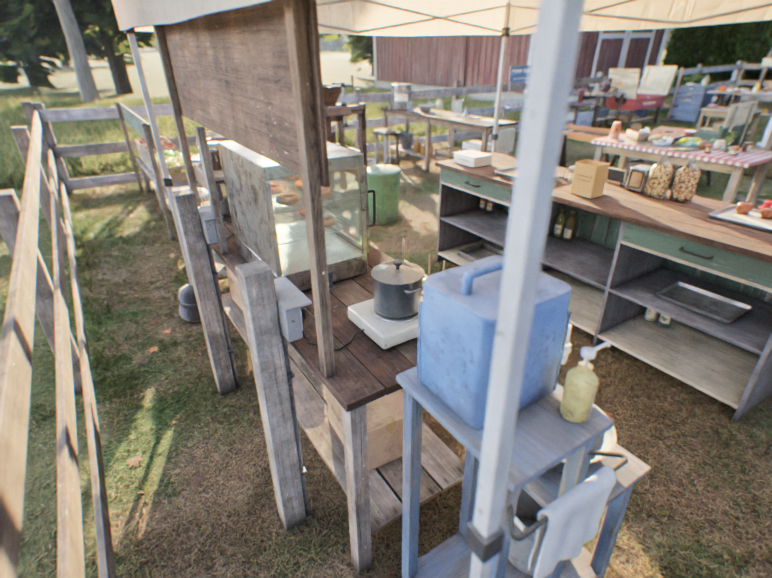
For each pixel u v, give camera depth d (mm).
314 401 2307
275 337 1500
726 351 2834
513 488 917
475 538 787
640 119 11040
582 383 1013
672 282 2910
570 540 1043
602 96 10064
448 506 2000
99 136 9341
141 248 4609
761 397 2523
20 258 1732
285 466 1754
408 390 1188
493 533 783
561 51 439
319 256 1219
